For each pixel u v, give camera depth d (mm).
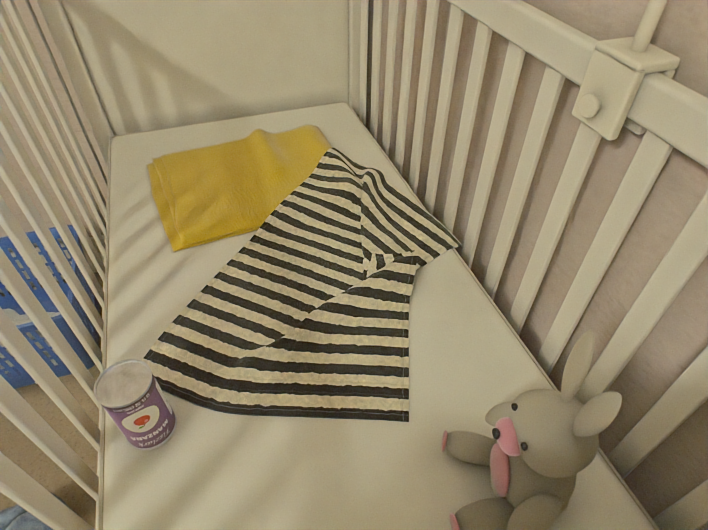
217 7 1158
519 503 544
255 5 1184
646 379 668
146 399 589
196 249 937
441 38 979
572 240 746
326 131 1271
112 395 578
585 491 621
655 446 618
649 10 483
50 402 1284
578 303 693
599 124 551
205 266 904
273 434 670
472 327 810
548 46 621
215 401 700
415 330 804
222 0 1152
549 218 711
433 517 596
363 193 1024
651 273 618
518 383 734
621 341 630
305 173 1105
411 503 607
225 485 620
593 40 568
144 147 1200
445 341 788
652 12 482
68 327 1213
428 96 1092
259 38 1239
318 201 1024
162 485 618
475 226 927
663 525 635
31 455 1181
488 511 563
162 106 1271
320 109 1359
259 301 839
